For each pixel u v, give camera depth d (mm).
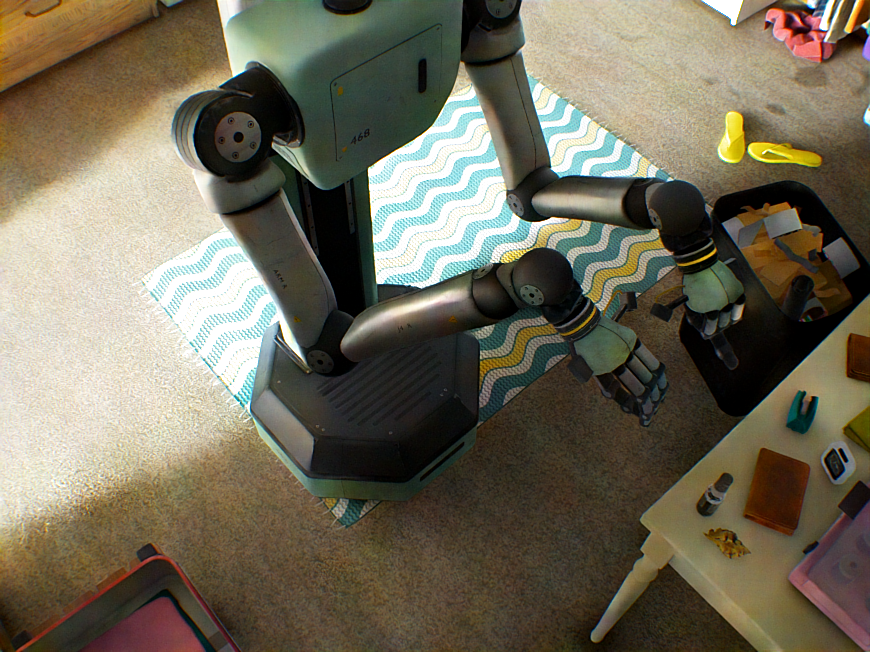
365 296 1895
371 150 1251
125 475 2041
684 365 2260
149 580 1392
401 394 1894
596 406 2184
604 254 2467
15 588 1863
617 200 1213
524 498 2036
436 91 1253
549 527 1995
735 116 2817
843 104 2908
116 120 2768
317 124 1112
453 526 1992
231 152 1045
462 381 1939
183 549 1939
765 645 1213
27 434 2094
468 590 1905
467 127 2760
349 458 1841
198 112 1021
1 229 2487
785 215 1861
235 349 2255
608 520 2007
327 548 1954
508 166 1385
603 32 3085
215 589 1888
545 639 1843
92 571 1898
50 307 2324
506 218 2537
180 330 2286
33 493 2002
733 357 1194
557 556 1954
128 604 1391
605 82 2917
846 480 1260
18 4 2652
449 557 1949
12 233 2478
